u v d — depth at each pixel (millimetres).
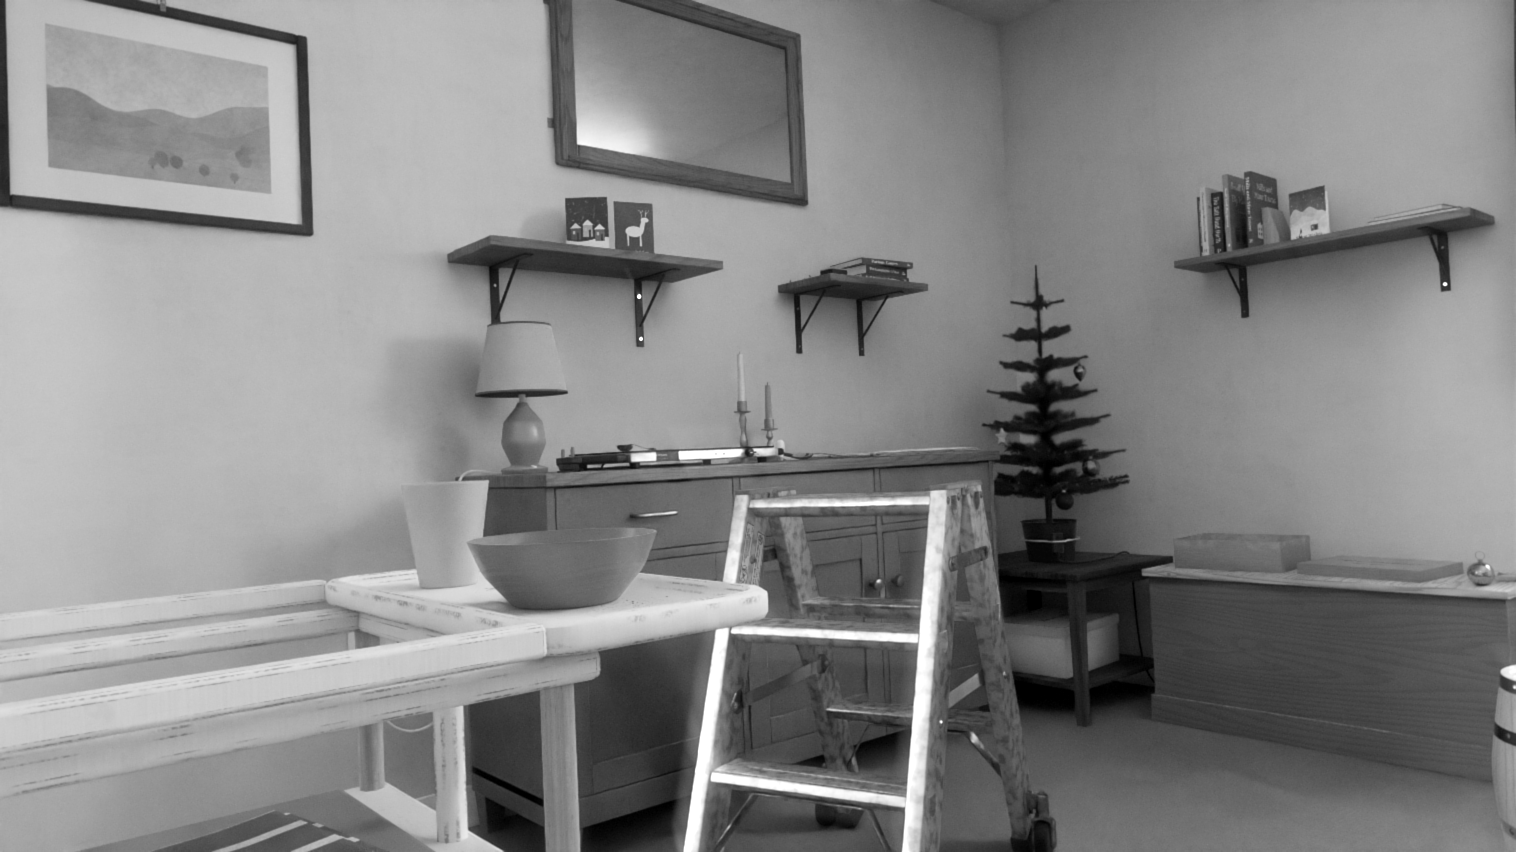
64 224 1952
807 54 3244
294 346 2208
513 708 2210
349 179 2302
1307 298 3063
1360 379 2955
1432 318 2814
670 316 2849
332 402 2253
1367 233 2756
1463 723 2432
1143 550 3479
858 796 1643
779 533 2074
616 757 2166
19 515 1884
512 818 2438
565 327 2635
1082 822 2248
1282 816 2231
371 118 2341
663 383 2822
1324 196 2895
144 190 2034
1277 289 3129
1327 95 3011
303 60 2233
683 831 2303
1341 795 2343
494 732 2283
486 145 2520
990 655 1952
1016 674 3206
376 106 2350
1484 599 2396
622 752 2176
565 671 630
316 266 2246
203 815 2050
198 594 844
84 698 454
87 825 1926
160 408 2039
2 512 1868
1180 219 3361
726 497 2382
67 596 1924
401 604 763
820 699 2181
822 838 2223
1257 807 2291
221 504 2100
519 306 2555
